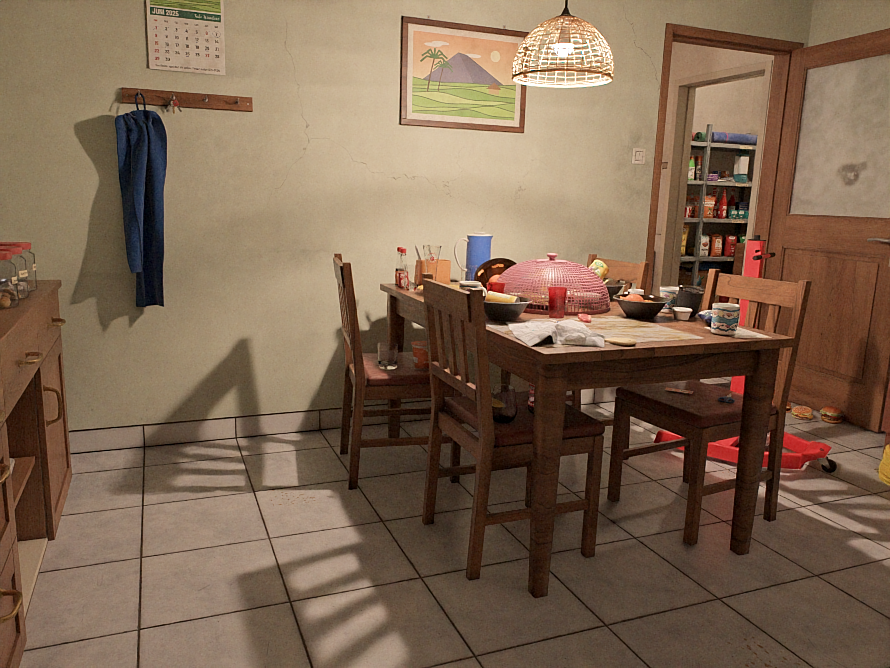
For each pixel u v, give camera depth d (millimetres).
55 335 2403
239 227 3148
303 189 3221
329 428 3491
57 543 2302
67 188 2868
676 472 3068
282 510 2589
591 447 2237
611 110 3741
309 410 3439
